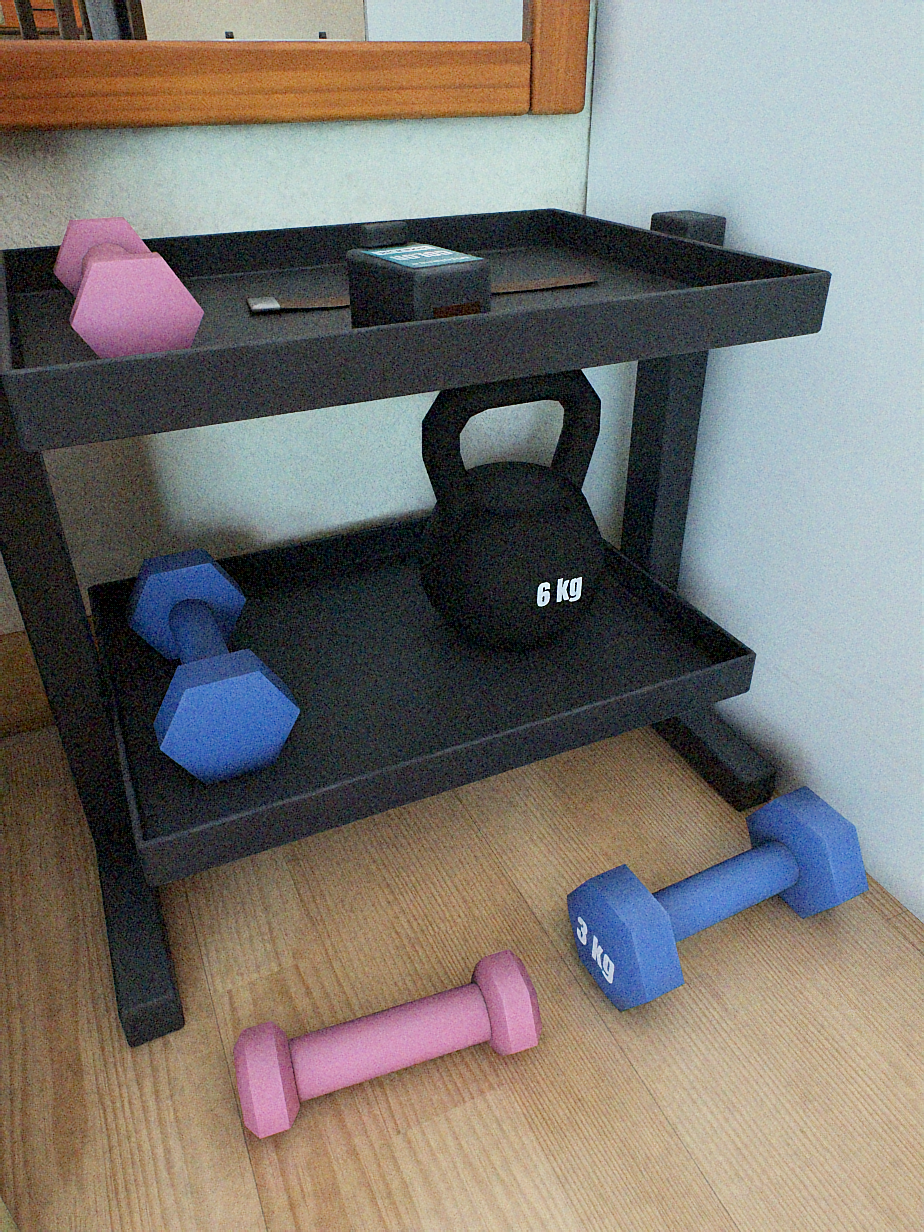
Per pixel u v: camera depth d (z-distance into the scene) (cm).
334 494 72.9
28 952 52.4
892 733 52.2
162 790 49.2
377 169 62.3
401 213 64.5
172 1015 47.1
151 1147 42.8
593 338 39.5
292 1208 40.4
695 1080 45.3
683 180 57.8
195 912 54.8
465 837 59.9
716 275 50.7
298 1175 41.6
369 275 40.3
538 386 54.3
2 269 46.6
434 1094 44.8
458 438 54.1
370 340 35.1
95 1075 45.9
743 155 52.6
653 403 59.7
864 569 51.3
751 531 59.5
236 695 46.9
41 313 49.1
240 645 61.7
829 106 46.4
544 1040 47.3
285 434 68.7
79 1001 49.6
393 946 52.5
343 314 48.1
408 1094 44.9
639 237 56.3
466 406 52.9
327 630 63.2
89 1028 48.2
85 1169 41.9
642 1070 45.8
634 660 59.6
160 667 59.5
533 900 55.3
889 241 44.9
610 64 61.9
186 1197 40.8
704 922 49.5
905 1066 45.8
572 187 69.1
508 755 50.1
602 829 60.4
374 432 71.8
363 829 60.6
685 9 54.2
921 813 51.6
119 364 31.6
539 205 68.6
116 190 56.3
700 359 57.6
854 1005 48.8
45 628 47.5
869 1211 40.0
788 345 52.7
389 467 73.9
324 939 53.0
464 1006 44.9
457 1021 44.5
